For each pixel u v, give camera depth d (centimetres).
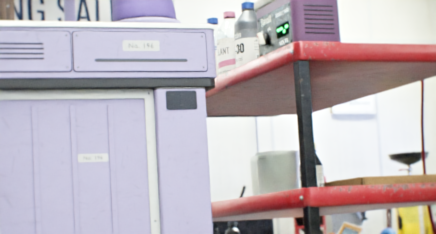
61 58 230.5
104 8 977.7
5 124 227.4
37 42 229.2
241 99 299.3
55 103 231.5
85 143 232.5
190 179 236.7
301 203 237.5
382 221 1067.0
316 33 249.2
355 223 954.3
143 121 237.4
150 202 235.1
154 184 236.0
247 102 306.6
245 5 284.5
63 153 230.6
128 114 236.5
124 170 234.5
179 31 240.4
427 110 1105.2
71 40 232.0
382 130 1081.1
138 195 234.8
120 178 234.0
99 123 234.1
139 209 234.4
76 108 232.9
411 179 252.7
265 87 278.5
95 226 230.8
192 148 237.9
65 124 231.6
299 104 239.1
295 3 248.7
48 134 230.1
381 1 1101.2
